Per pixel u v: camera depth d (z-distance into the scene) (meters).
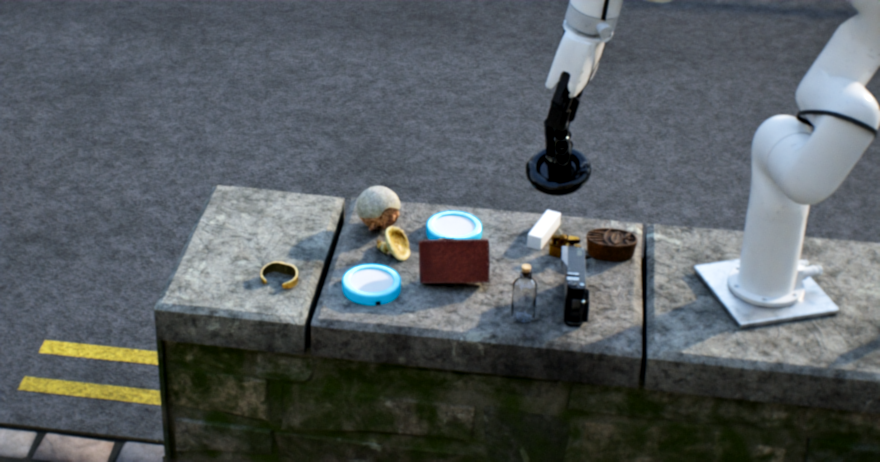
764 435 2.569
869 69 2.417
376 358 2.599
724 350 2.511
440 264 2.652
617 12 2.313
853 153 2.398
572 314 2.559
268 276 2.701
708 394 2.521
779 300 2.595
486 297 2.644
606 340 2.538
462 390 2.629
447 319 2.588
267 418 2.719
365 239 2.805
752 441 2.579
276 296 2.649
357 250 2.774
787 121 2.497
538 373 2.559
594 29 2.313
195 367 2.702
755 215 2.553
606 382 2.546
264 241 2.796
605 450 2.638
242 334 2.622
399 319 2.588
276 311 2.611
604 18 2.297
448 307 2.618
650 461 2.628
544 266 2.727
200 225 2.845
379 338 2.578
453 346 2.561
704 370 2.500
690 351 2.508
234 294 2.654
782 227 2.535
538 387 2.596
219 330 2.627
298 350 2.618
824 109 2.386
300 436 2.733
